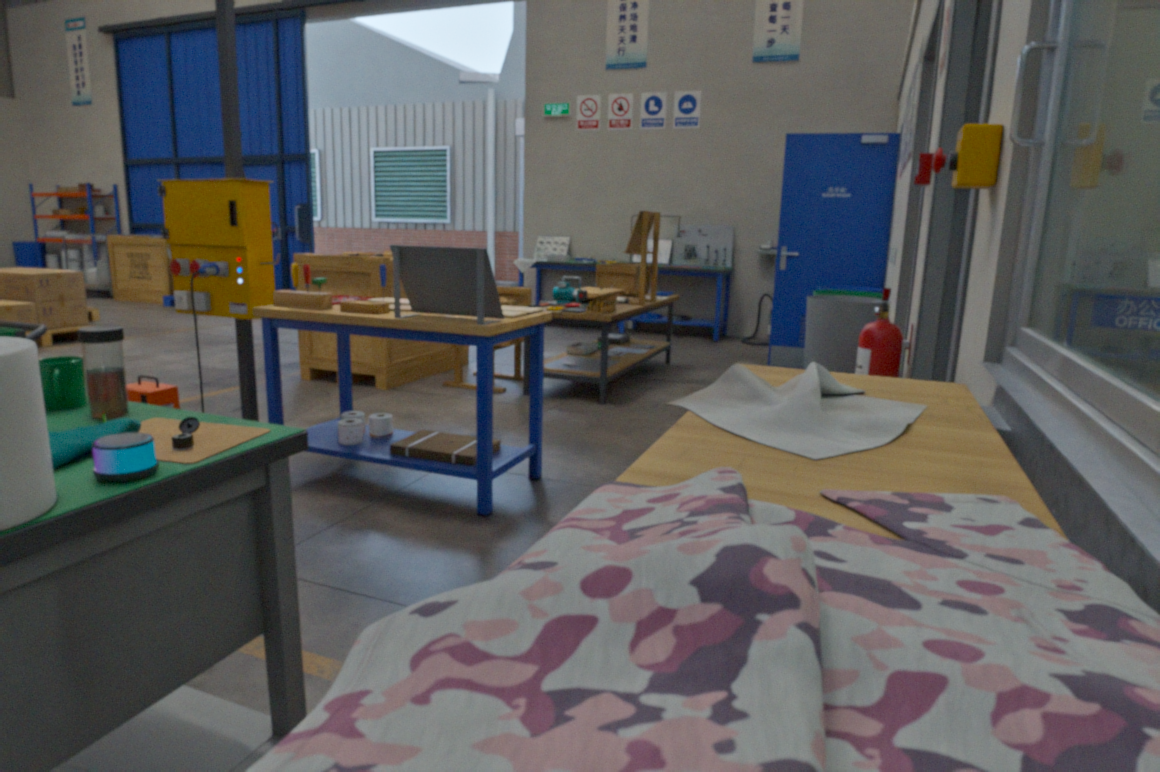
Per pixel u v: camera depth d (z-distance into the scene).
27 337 2.137
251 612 1.341
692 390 5.539
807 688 0.250
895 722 0.259
